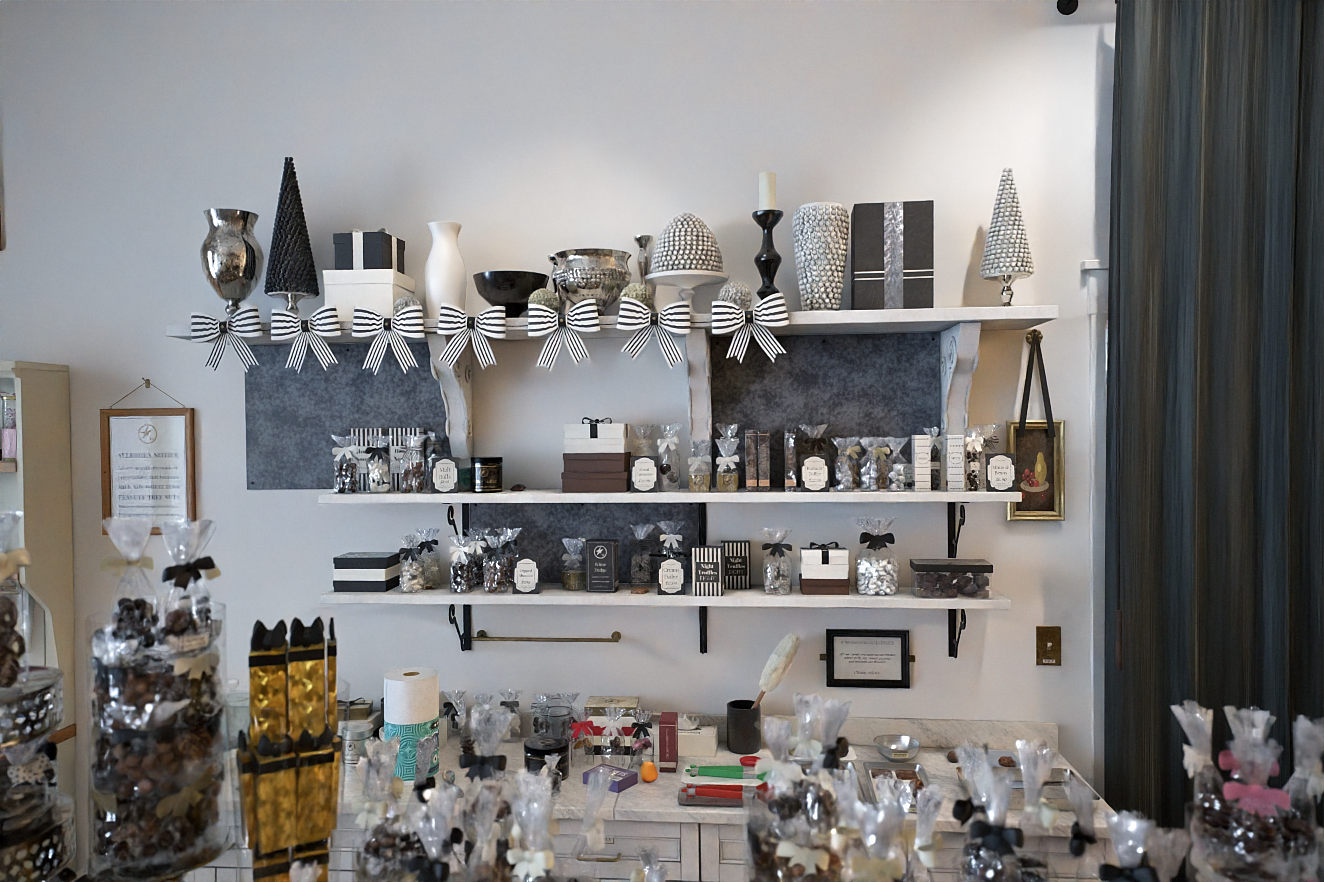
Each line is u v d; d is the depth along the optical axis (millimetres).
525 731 2942
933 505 2829
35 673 1350
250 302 3024
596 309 2591
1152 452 2656
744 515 2885
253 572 3041
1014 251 2613
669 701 2918
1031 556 2805
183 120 3033
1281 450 2594
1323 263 2568
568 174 2917
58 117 3073
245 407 3025
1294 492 2635
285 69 2997
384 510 2995
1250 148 2593
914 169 2816
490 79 2935
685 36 2874
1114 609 2663
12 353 3105
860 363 2835
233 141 3019
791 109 2847
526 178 2930
